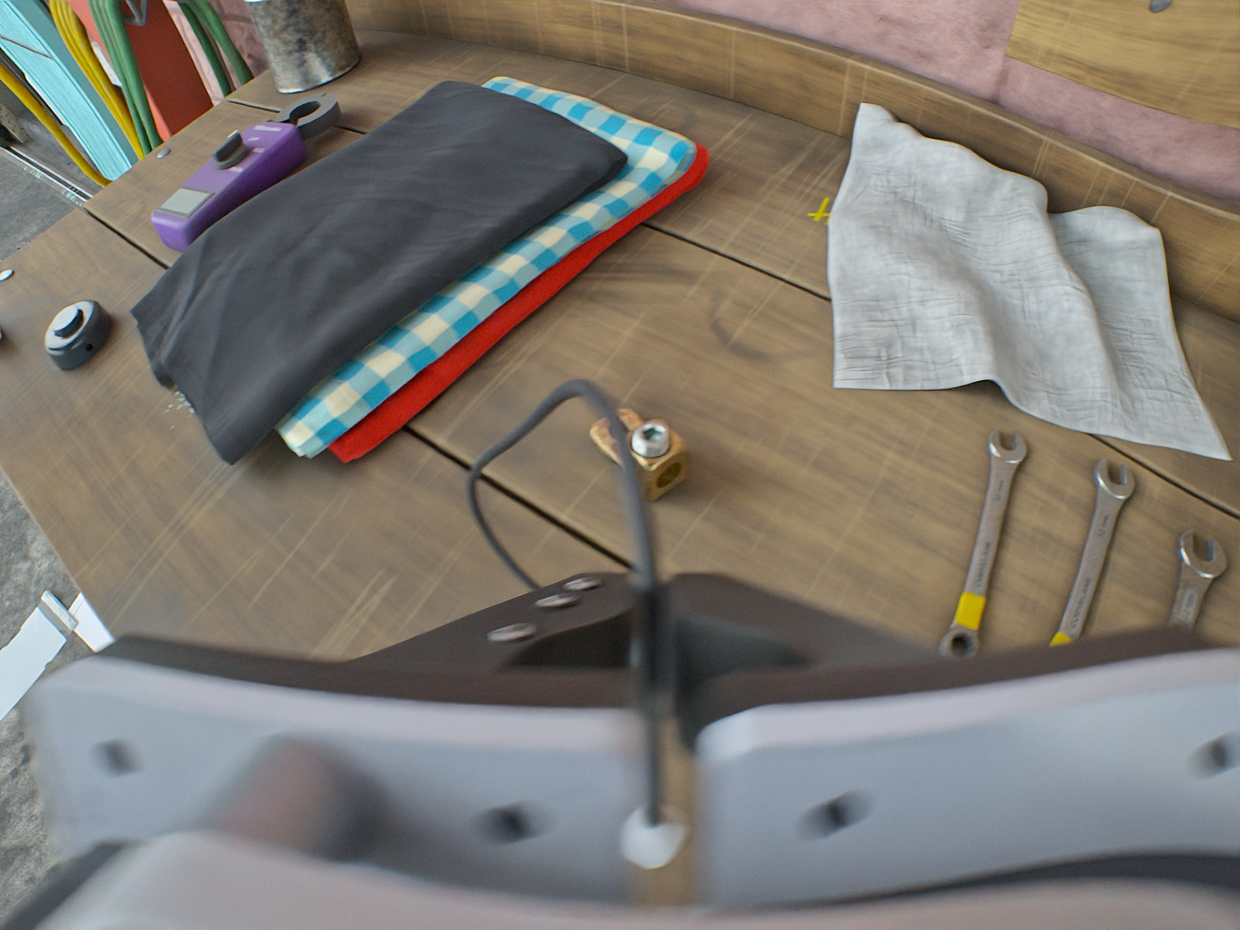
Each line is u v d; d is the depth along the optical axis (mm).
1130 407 339
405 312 375
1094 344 349
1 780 1049
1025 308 380
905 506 320
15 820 1008
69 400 399
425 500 338
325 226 420
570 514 329
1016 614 284
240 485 349
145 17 652
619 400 363
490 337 383
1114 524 303
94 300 428
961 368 353
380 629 302
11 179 2435
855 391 358
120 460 365
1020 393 348
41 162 2483
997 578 295
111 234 509
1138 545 295
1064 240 411
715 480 334
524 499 338
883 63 431
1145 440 327
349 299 380
